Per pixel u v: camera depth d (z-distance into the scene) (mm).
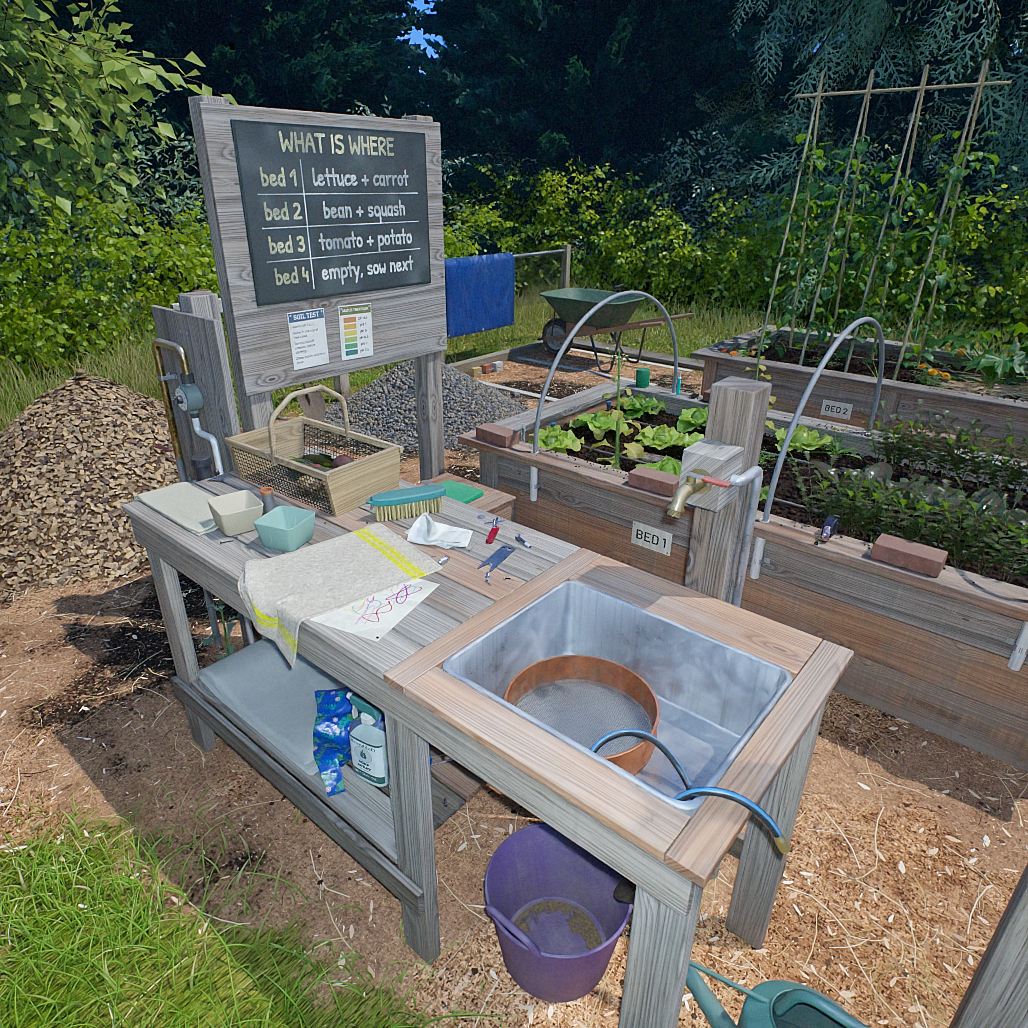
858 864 1889
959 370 4805
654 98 10738
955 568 2170
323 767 1737
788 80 9788
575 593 1568
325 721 1872
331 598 1489
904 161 9104
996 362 3997
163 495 1953
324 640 1386
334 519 1844
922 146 8883
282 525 1765
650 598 1505
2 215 6372
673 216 9299
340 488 1840
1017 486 2962
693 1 10768
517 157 12107
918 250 8906
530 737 1128
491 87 10994
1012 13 9150
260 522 1692
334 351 2675
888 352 5217
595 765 1075
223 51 9722
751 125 10500
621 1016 1183
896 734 2335
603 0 10202
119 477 3468
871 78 4250
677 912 972
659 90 11015
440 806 1703
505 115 10773
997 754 2231
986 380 4370
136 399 3805
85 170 7684
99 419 3597
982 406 3864
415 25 12255
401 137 2624
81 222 6471
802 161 4604
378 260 2703
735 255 8877
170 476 3595
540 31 10462
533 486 3127
